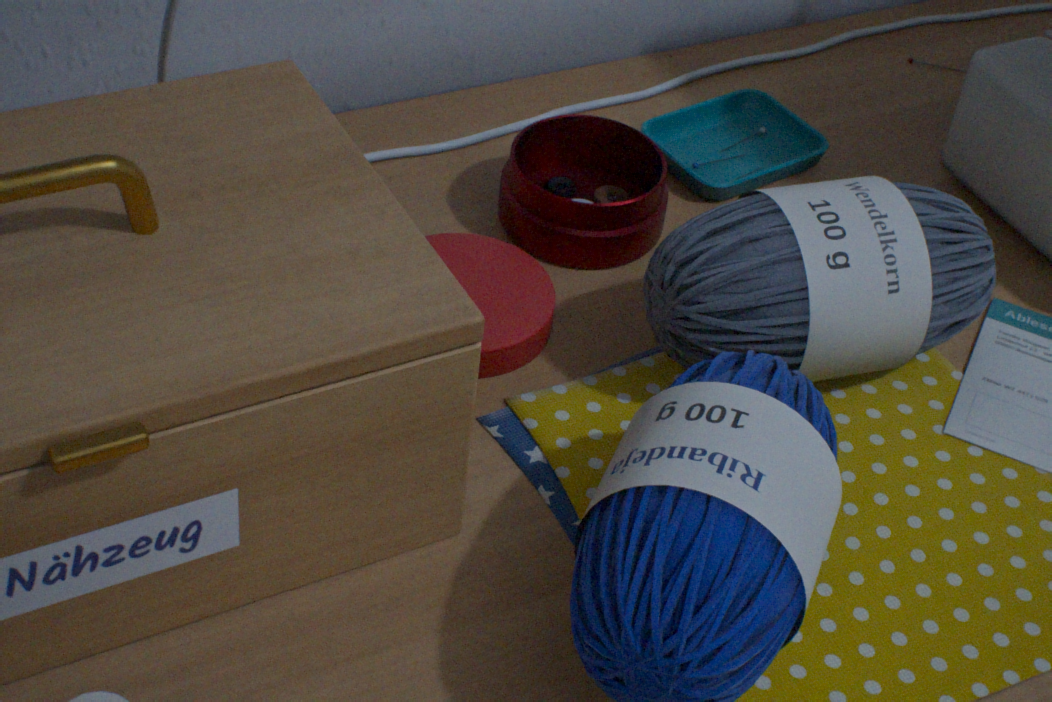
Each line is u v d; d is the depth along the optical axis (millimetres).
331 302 540
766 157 823
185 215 568
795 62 904
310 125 618
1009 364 718
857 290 642
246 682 551
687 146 823
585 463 645
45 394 494
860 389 696
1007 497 655
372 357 528
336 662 561
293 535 564
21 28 712
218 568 556
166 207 570
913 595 609
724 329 640
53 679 544
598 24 869
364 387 535
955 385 704
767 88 880
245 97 628
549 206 727
